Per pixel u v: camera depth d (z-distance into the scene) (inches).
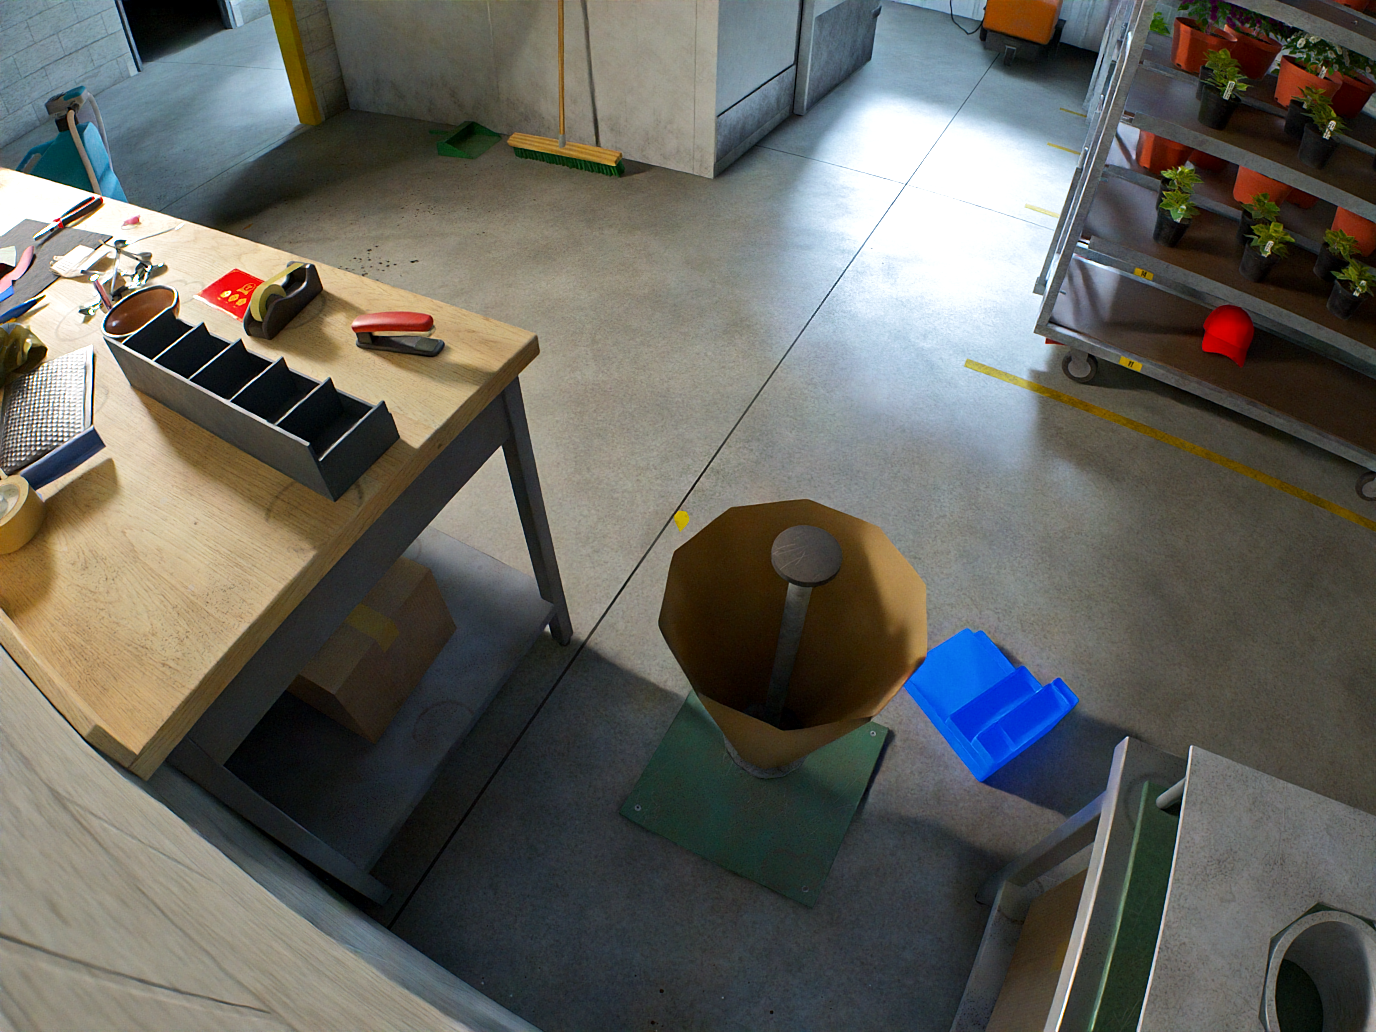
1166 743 64.14
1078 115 166.27
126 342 39.90
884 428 90.07
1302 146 66.37
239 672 32.80
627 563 76.32
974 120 156.96
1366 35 54.72
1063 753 63.78
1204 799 29.09
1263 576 77.02
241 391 36.81
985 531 80.34
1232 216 91.81
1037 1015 36.28
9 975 5.03
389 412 37.36
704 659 49.45
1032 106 167.04
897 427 90.27
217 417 36.43
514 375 44.06
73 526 34.02
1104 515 82.32
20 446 36.99
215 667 29.61
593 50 121.54
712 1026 49.25
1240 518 82.67
